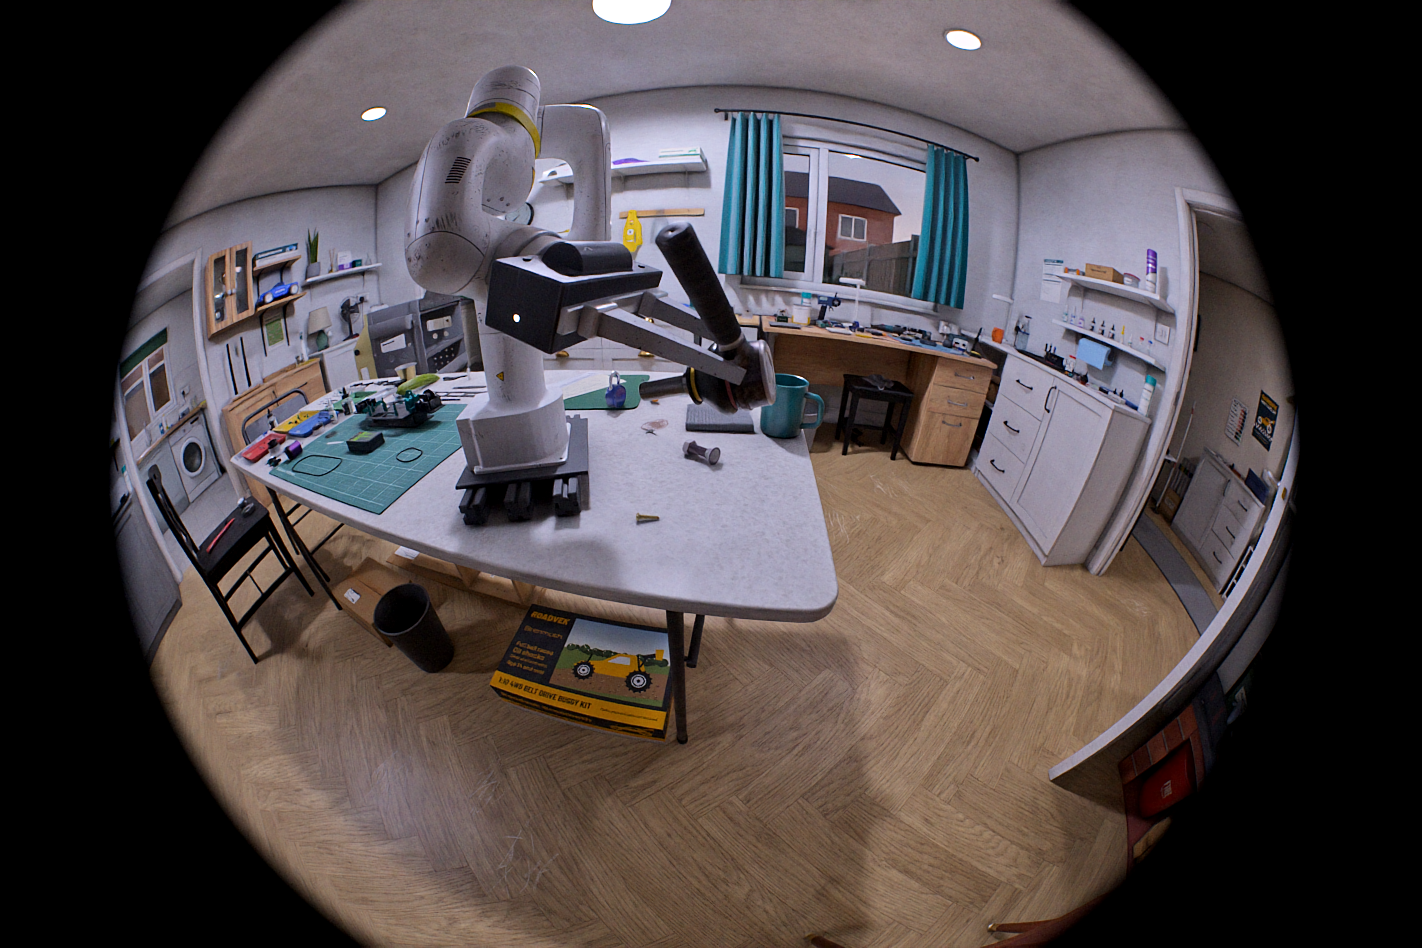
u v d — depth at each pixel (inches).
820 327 78.01
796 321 76.94
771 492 19.02
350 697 25.02
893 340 72.67
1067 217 42.99
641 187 77.46
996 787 19.88
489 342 14.92
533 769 25.59
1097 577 43.54
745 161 69.86
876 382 81.45
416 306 50.62
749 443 23.96
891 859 16.62
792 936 10.79
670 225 5.52
